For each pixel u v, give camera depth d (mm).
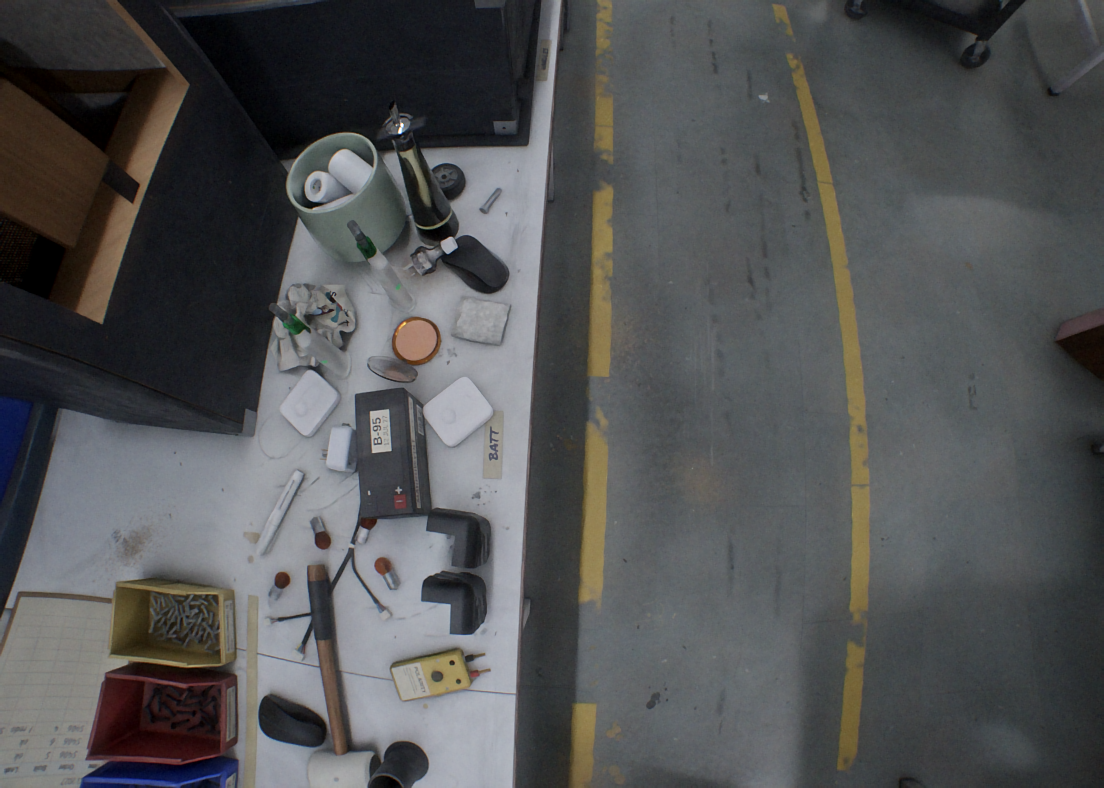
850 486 1484
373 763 573
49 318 351
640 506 1475
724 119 1813
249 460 704
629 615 1400
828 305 1628
